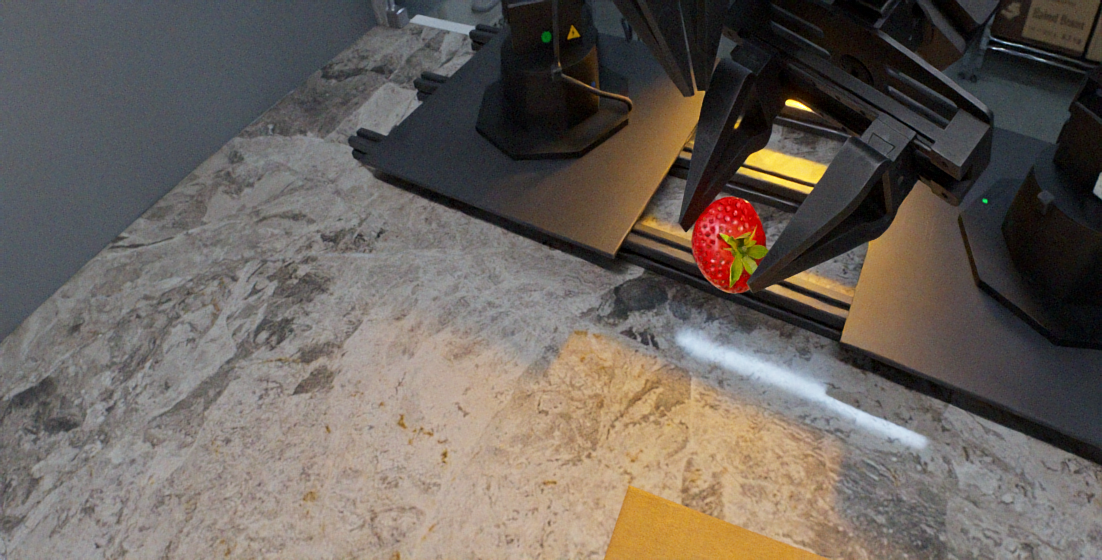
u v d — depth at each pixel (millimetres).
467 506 539
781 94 345
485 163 788
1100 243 496
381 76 1039
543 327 656
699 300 656
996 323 548
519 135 802
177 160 900
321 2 1047
